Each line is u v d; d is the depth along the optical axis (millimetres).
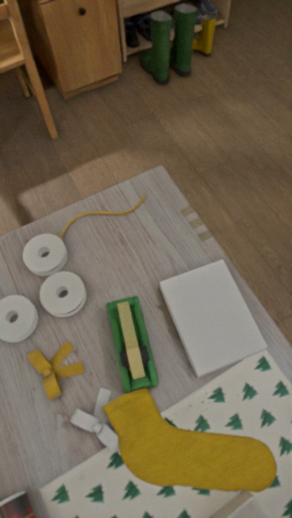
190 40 1880
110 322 648
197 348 632
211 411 607
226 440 584
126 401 610
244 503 488
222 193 1702
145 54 2097
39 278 723
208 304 668
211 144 1840
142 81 2066
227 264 730
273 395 617
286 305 1451
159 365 644
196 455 575
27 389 628
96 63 1863
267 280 1501
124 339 643
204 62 2138
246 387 624
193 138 1860
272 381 627
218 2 2231
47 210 1674
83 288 689
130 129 1895
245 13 2375
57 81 1896
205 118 1924
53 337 669
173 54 2025
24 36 1391
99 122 1923
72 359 650
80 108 1974
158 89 2033
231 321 653
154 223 776
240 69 2105
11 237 766
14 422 603
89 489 557
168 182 824
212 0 2273
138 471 566
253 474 561
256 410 606
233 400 614
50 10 1539
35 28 1803
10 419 605
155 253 744
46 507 546
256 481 556
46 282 696
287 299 1463
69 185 1737
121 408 601
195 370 622
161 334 669
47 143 1862
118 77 2086
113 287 712
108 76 1963
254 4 2427
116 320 649
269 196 1691
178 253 743
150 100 1993
